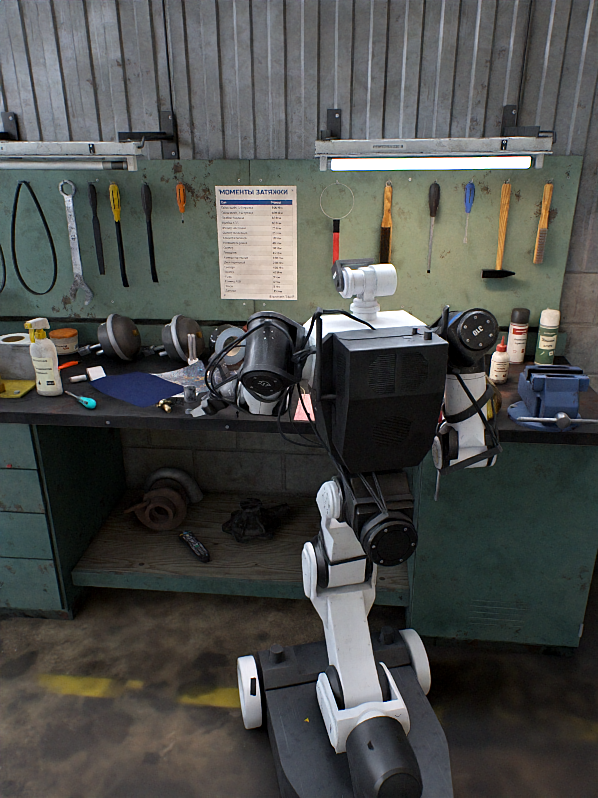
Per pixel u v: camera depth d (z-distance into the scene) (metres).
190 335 2.319
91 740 1.958
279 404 1.526
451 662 2.223
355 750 1.555
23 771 1.871
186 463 2.889
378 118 2.266
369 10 2.154
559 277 2.364
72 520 2.392
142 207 2.431
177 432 2.833
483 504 2.012
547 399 1.797
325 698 1.692
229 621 2.416
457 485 1.996
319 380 1.291
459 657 2.243
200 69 2.276
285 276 2.471
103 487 2.672
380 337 1.258
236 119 2.325
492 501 2.004
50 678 2.180
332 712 1.648
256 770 1.859
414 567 2.147
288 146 2.340
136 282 2.546
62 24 2.272
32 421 2.052
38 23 2.279
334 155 1.859
